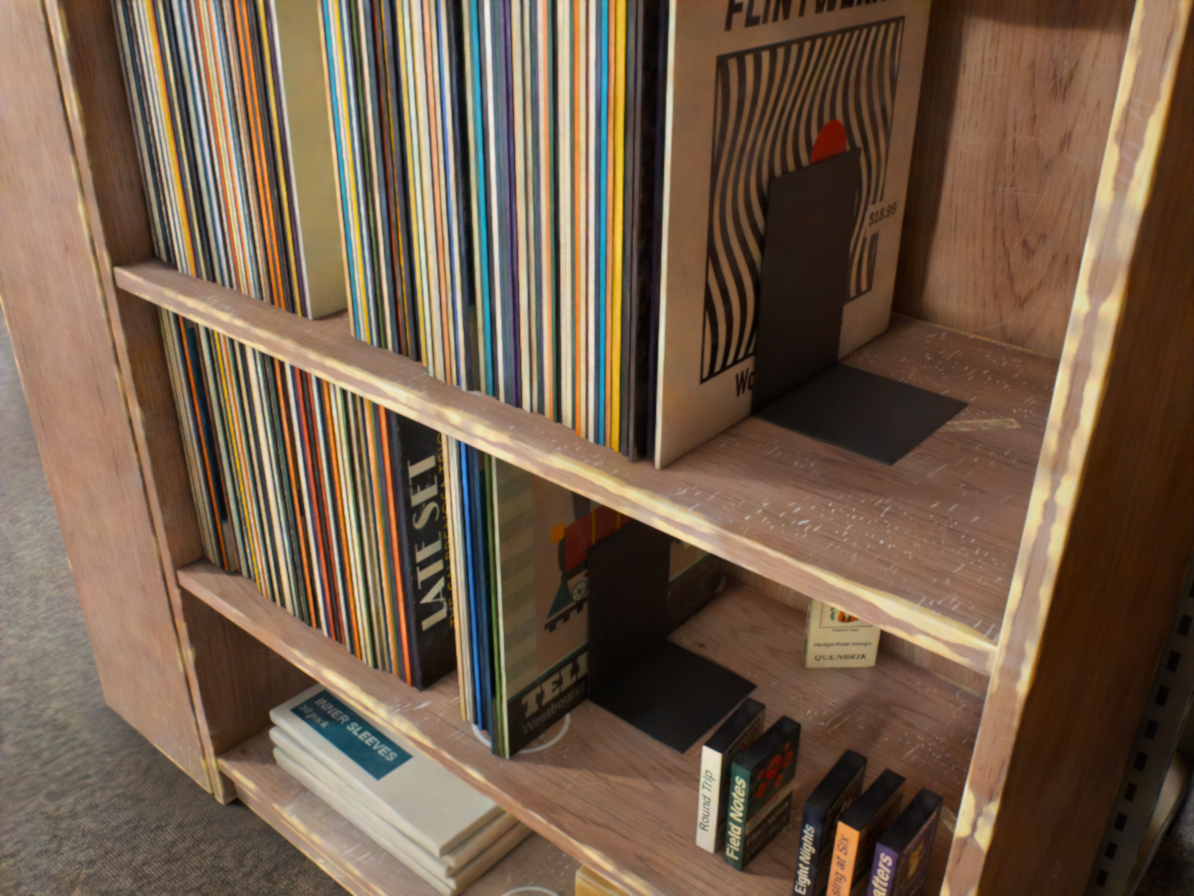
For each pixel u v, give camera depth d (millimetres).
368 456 977
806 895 844
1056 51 818
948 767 986
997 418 806
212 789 1431
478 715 1018
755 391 797
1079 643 640
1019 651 565
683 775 977
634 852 903
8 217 1185
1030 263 889
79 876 1315
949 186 910
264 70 876
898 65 814
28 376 1313
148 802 1418
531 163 722
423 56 740
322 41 817
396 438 938
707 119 655
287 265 952
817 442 773
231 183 962
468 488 902
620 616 1055
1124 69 436
